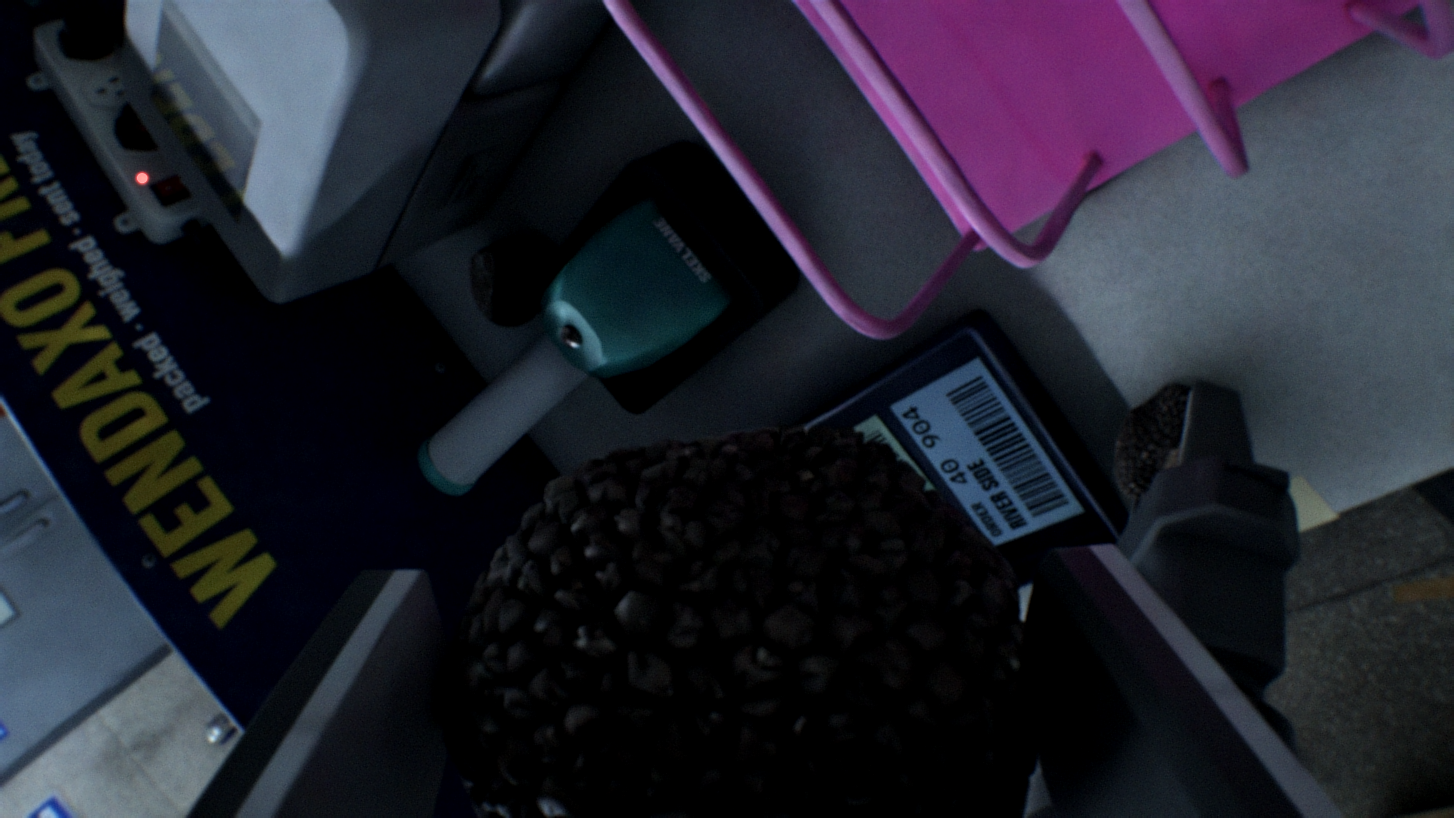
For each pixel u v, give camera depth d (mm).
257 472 482
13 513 2519
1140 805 56
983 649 64
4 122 449
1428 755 1093
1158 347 330
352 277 441
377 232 413
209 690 413
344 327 561
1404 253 251
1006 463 398
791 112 370
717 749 60
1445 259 242
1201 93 154
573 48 384
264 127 327
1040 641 79
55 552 2571
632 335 357
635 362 376
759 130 384
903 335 401
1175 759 52
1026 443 386
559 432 597
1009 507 410
